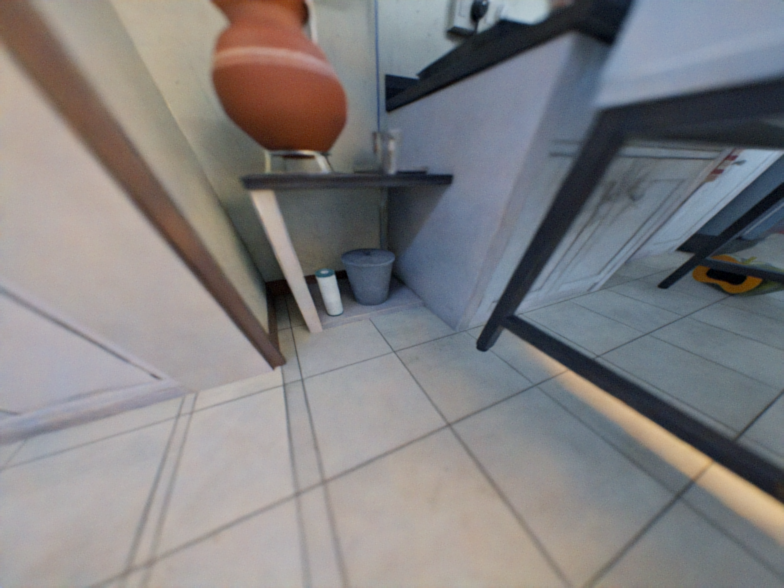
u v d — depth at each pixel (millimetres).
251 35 345
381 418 539
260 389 612
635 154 521
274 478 435
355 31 586
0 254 283
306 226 891
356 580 327
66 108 236
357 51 612
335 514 389
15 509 396
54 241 294
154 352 467
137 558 346
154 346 458
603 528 373
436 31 644
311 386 619
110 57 345
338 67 620
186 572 334
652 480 431
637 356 716
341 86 435
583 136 429
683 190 728
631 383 408
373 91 683
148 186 301
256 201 462
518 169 426
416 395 594
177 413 552
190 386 578
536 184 462
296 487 424
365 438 499
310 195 818
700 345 760
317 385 622
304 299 689
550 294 918
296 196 803
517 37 349
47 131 234
